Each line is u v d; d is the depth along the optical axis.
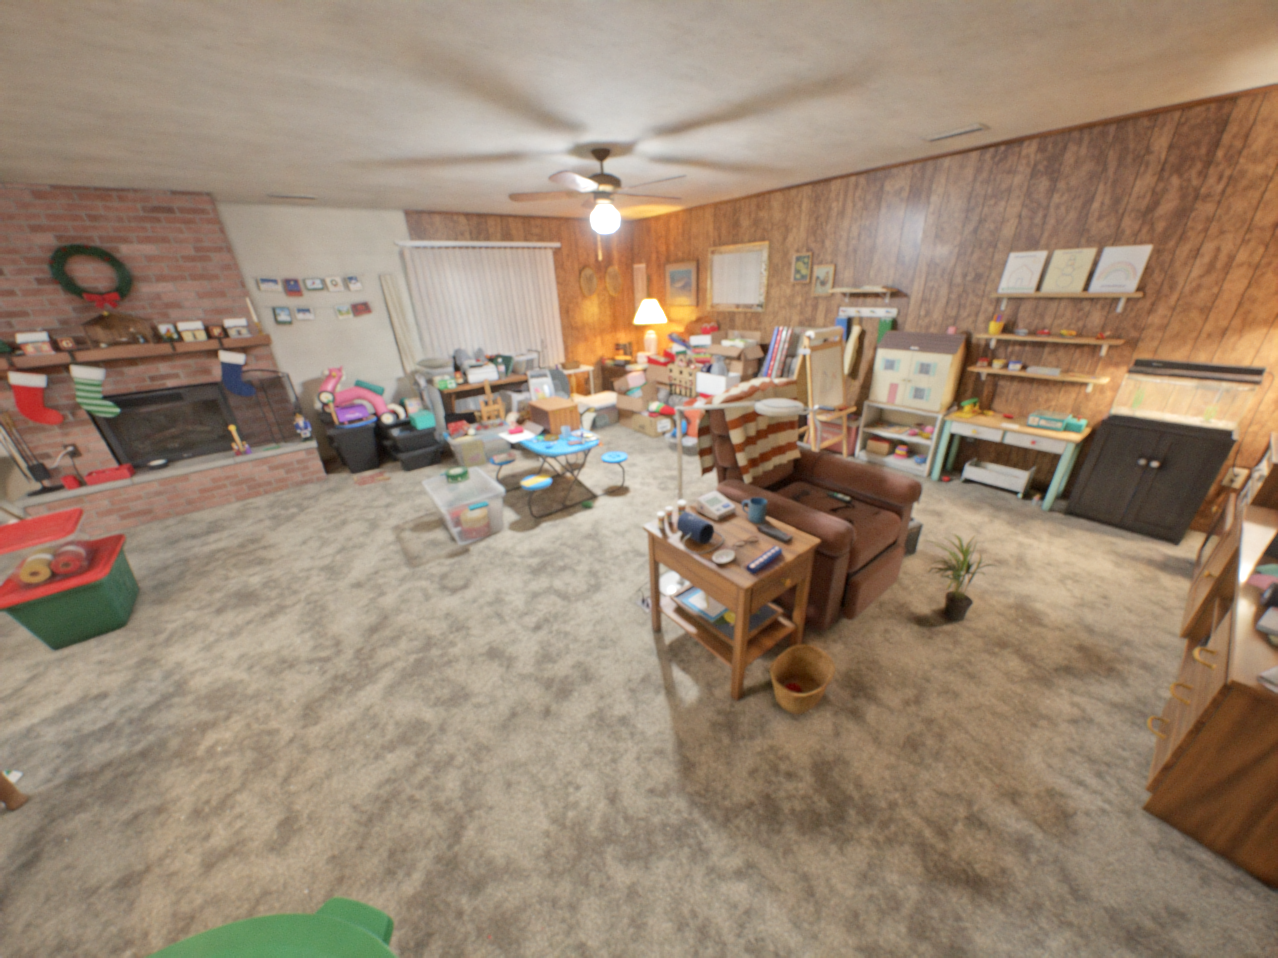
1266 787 1.185
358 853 1.407
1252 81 2.155
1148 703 1.762
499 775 1.617
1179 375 2.508
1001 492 3.473
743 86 2.006
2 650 2.314
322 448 4.776
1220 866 1.275
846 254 4.075
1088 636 2.096
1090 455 2.901
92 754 1.752
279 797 1.575
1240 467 2.646
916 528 2.659
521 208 4.837
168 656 2.230
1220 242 2.467
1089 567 2.570
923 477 3.785
